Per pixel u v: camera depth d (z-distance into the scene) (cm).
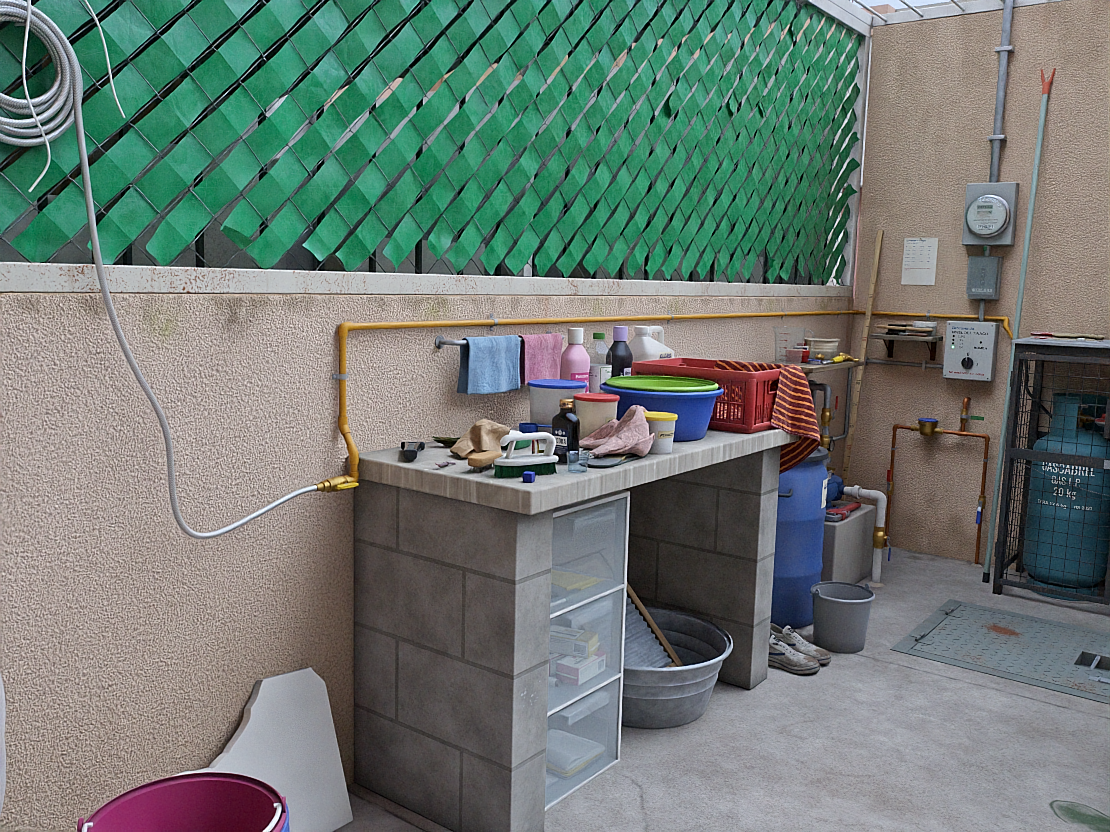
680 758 249.1
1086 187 396.1
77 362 169.9
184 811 160.2
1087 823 223.5
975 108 418.9
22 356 162.4
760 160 374.7
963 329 423.1
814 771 244.3
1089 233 397.0
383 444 229.4
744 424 266.3
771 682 298.3
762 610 292.6
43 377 165.5
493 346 246.1
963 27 418.8
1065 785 240.6
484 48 246.3
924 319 440.0
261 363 200.1
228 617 200.1
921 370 442.9
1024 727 272.1
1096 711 283.7
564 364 273.7
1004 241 411.0
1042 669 313.5
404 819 217.8
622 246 304.8
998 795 235.0
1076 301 402.1
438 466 205.1
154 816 157.7
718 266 355.7
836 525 374.4
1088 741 264.6
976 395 429.4
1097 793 237.2
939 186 430.8
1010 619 360.4
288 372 205.7
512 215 261.7
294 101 203.2
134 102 175.9
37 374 164.7
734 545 290.3
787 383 279.7
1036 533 389.8
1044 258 407.9
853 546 391.3
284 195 202.8
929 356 440.1
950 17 421.7
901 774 243.9
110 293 174.0
